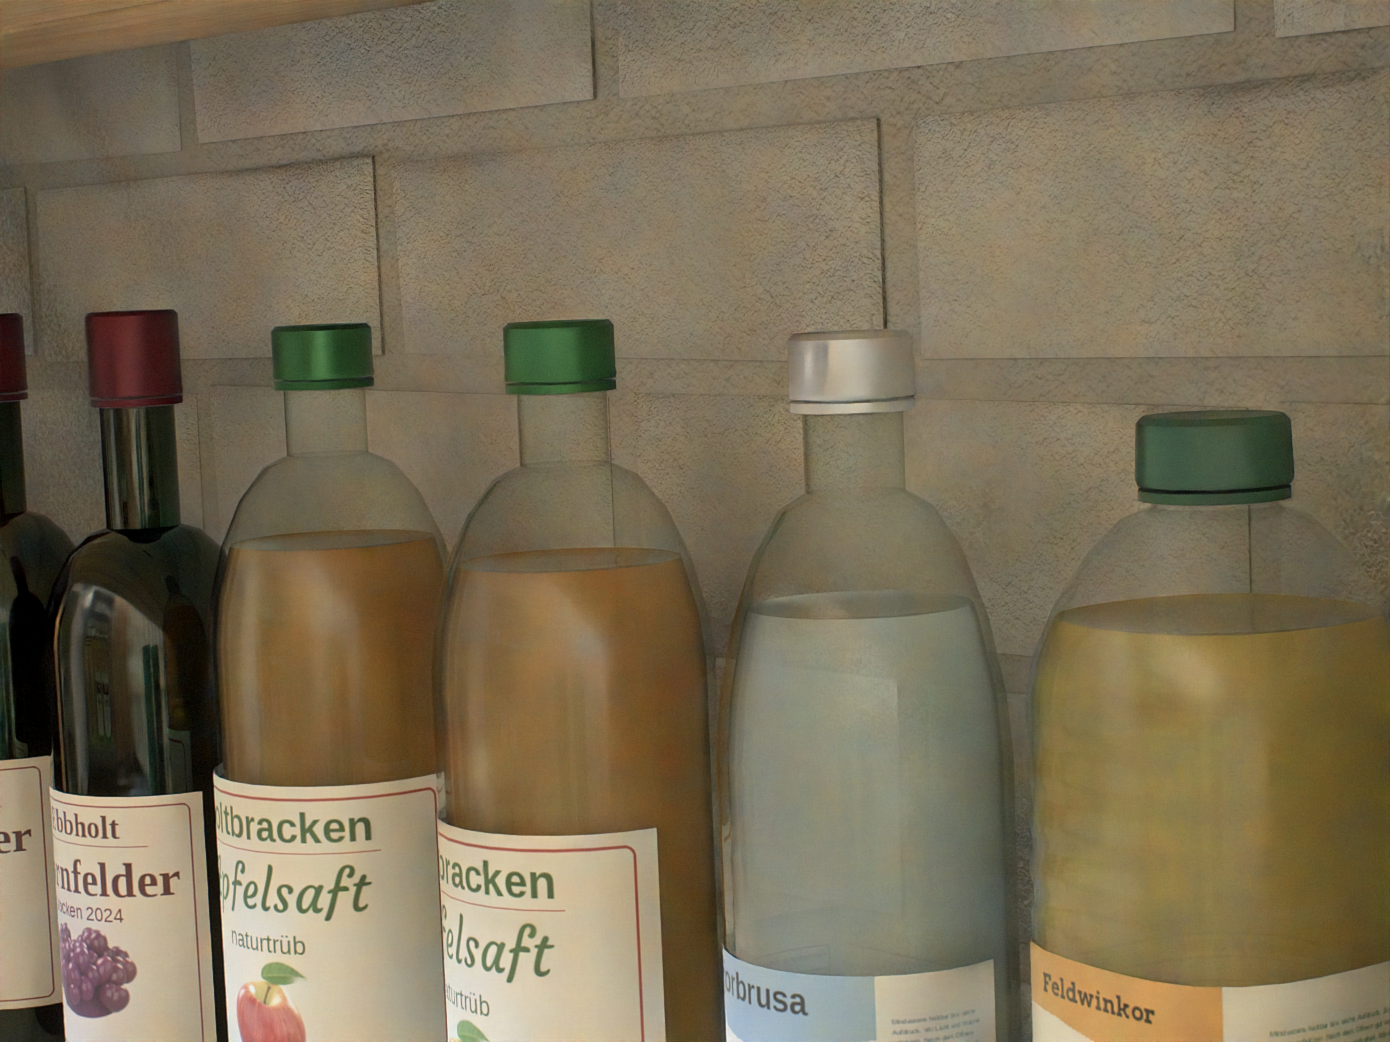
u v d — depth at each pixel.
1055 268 0.765
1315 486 0.709
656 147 0.883
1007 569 0.789
